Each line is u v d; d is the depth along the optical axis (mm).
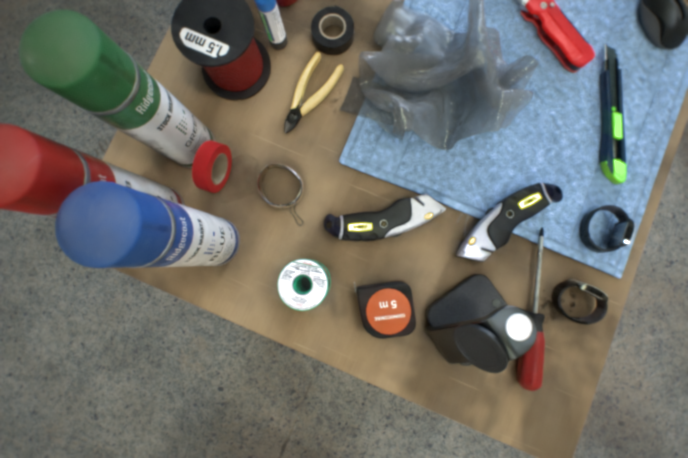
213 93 473
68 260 1326
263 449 1258
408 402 1275
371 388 1279
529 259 450
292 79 475
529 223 450
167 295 1313
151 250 263
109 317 1305
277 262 450
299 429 1265
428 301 445
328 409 1272
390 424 1267
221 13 393
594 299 445
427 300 445
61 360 1289
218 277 448
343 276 448
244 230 454
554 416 431
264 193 459
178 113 367
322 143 466
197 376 1284
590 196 453
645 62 472
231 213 456
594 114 464
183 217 306
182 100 472
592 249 436
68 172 270
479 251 426
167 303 1310
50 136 1375
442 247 452
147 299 1312
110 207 233
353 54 478
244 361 1289
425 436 1263
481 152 459
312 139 466
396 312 407
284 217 456
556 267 449
